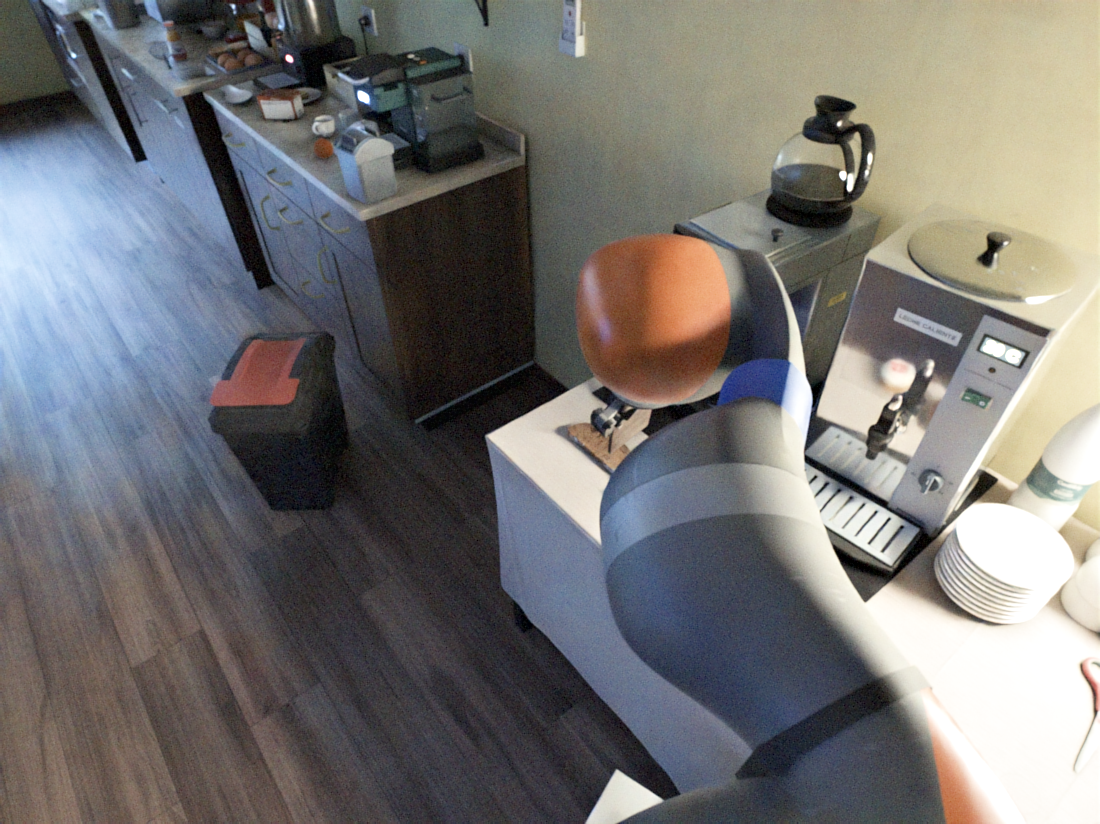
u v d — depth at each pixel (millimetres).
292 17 2388
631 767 1664
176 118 2849
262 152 2341
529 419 1458
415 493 2302
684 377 501
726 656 351
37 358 2883
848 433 1214
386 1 2341
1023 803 910
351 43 2514
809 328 1333
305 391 2000
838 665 331
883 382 1112
